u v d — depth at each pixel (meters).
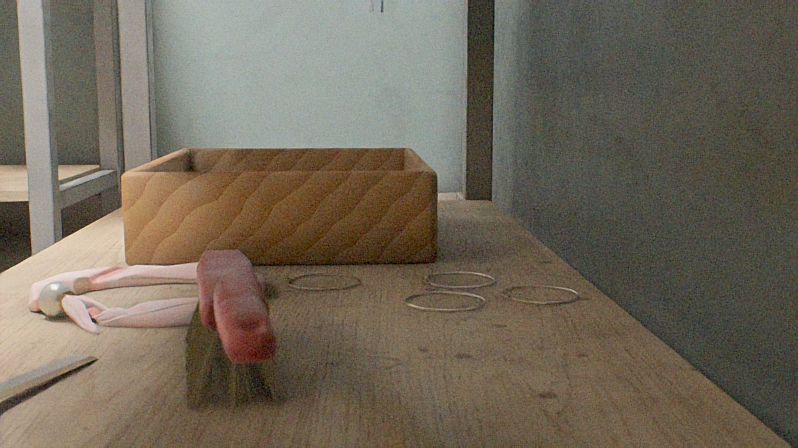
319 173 0.886
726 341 0.638
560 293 0.778
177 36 2.015
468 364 0.582
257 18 2.019
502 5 1.533
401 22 2.038
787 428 0.551
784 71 0.551
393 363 0.584
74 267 0.888
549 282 0.821
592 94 0.979
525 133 1.345
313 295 0.771
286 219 0.888
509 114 1.475
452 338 0.641
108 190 1.974
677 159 0.730
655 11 0.779
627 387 0.538
